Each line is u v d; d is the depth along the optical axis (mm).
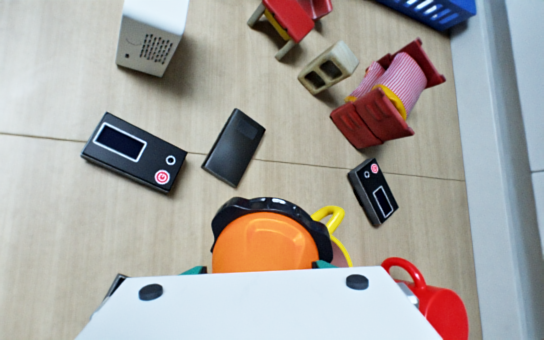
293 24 372
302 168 402
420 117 541
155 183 288
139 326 70
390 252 456
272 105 395
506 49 556
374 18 521
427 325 68
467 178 574
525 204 511
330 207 324
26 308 250
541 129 462
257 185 367
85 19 304
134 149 286
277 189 380
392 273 451
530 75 480
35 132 271
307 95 425
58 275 263
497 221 525
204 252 325
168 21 244
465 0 580
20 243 254
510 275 503
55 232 267
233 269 149
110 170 294
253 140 360
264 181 373
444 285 503
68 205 274
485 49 568
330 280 88
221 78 366
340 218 308
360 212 439
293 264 158
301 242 175
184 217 321
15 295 248
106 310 76
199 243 324
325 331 67
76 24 299
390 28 538
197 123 343
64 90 286
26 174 263
